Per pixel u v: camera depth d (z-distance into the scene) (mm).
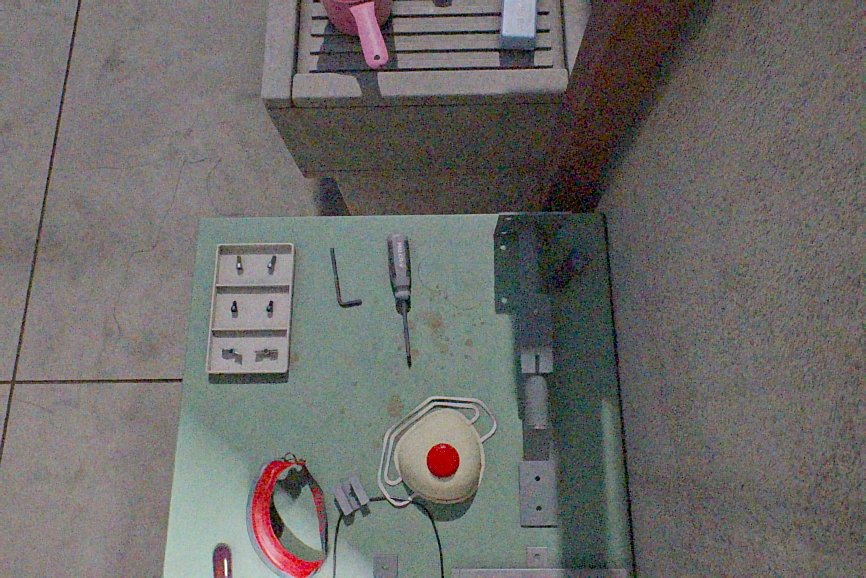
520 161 1223
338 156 1196
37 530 1584
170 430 1644
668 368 716
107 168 1854
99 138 1881
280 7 1045
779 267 472
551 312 945
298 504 879
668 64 703
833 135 403
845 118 391
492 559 854
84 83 1934
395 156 1198
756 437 511
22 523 1589
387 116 1051
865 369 375
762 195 496
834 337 405
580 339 933
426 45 1048
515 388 916
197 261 980
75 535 1579
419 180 1381
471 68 1038
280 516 875
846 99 390
